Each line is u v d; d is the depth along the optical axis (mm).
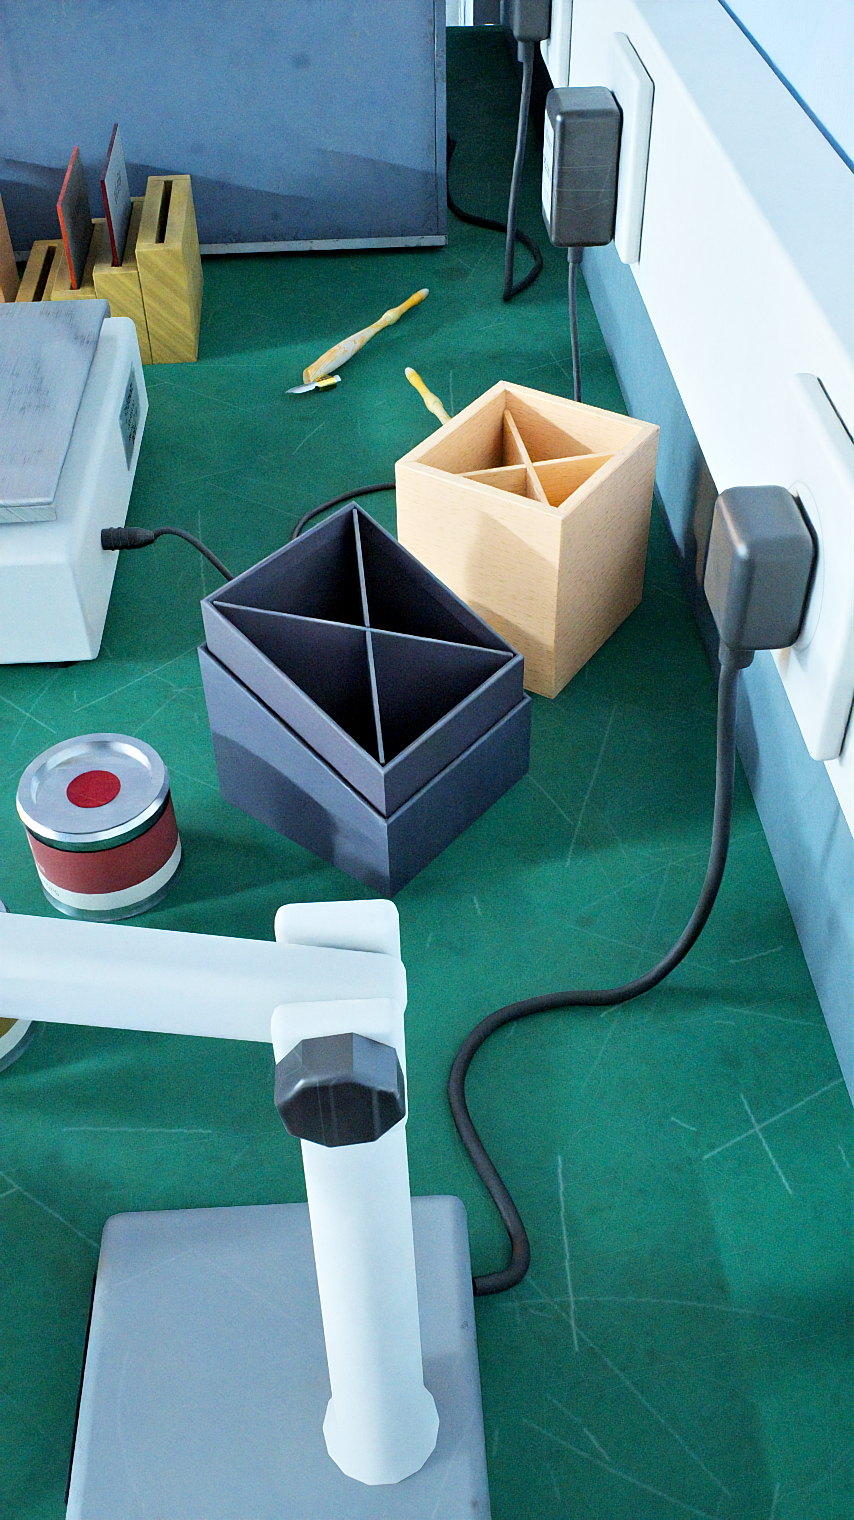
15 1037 518
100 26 950
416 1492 386
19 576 647
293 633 569
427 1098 509
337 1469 391
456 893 584
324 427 877
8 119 988
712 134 528
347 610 635
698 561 705
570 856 599
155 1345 418
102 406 748
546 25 867
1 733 664
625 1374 433
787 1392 428
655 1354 438
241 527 794
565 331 973
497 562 642
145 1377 411
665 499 779
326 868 595
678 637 711
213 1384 409
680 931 566
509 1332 444
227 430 877
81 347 757
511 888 585
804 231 457
